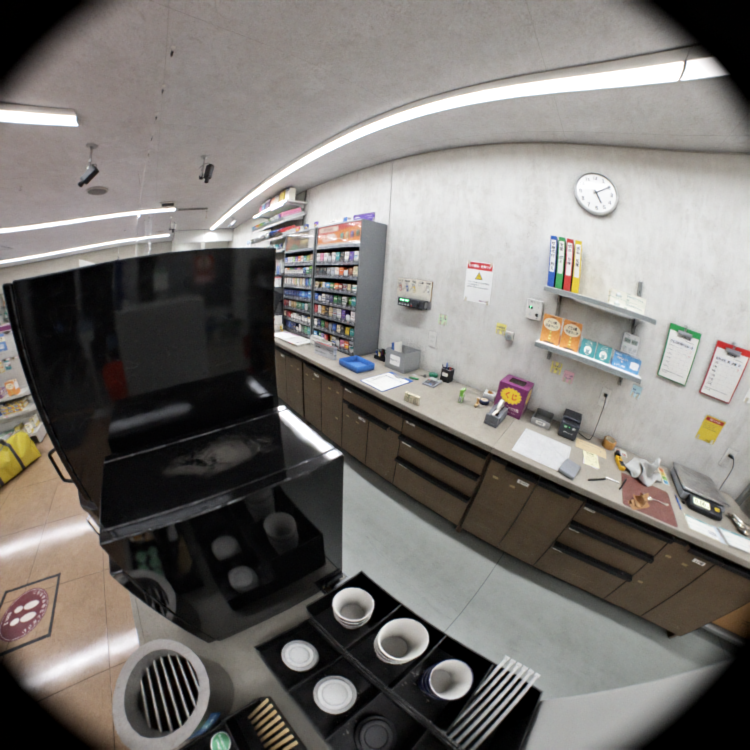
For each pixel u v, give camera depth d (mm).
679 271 629
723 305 460
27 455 968
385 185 2029
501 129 1015
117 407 290
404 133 1356
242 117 1008
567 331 1179
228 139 1261
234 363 438
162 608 199
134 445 323
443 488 1473
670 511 522
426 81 724
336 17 351
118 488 220
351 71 688
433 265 1922
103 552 787
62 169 682
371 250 2115
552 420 1441
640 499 625
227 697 173
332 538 443
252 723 149
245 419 446
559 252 1052
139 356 307
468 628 818
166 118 750
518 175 1213
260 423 440
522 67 453
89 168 703
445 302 1927
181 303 338
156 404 346
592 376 1211
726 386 486
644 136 461
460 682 193
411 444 1603
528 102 665
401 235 2063
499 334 1665
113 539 152
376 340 2501
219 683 181
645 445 930
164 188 1853
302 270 2719
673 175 471
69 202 1143
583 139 750
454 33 382
